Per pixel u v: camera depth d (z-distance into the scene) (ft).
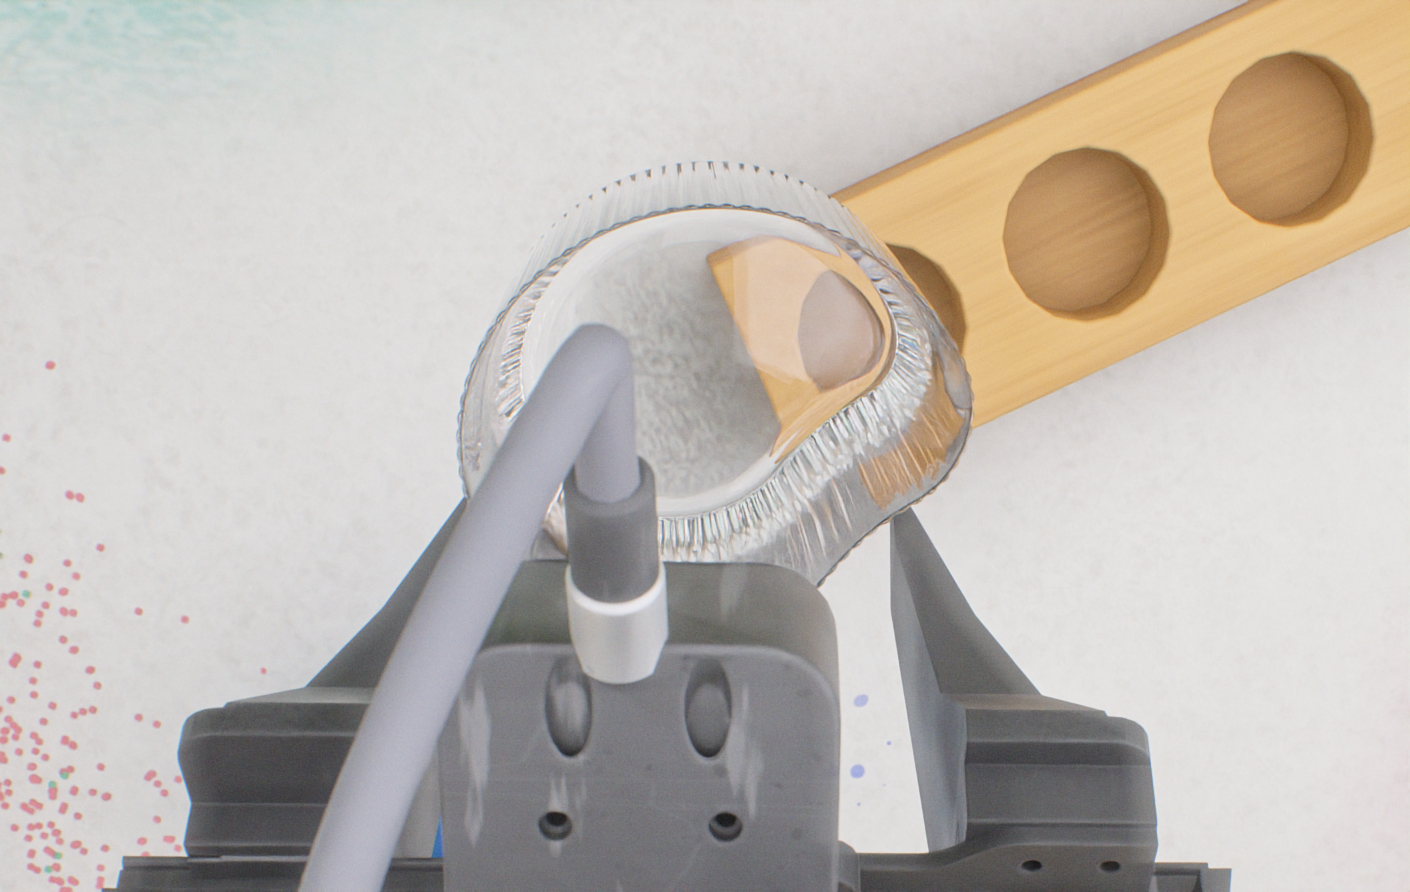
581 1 1.771
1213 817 2.022
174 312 1.796
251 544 1.852
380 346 1.823
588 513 0.818
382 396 1.833
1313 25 1.762
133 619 1.856
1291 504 1.953
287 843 1.180
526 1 1.766
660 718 0.898
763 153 1.819
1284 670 1.993
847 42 1.805
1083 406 1.907
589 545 0.831
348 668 1.244
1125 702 1.982
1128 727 1.185
